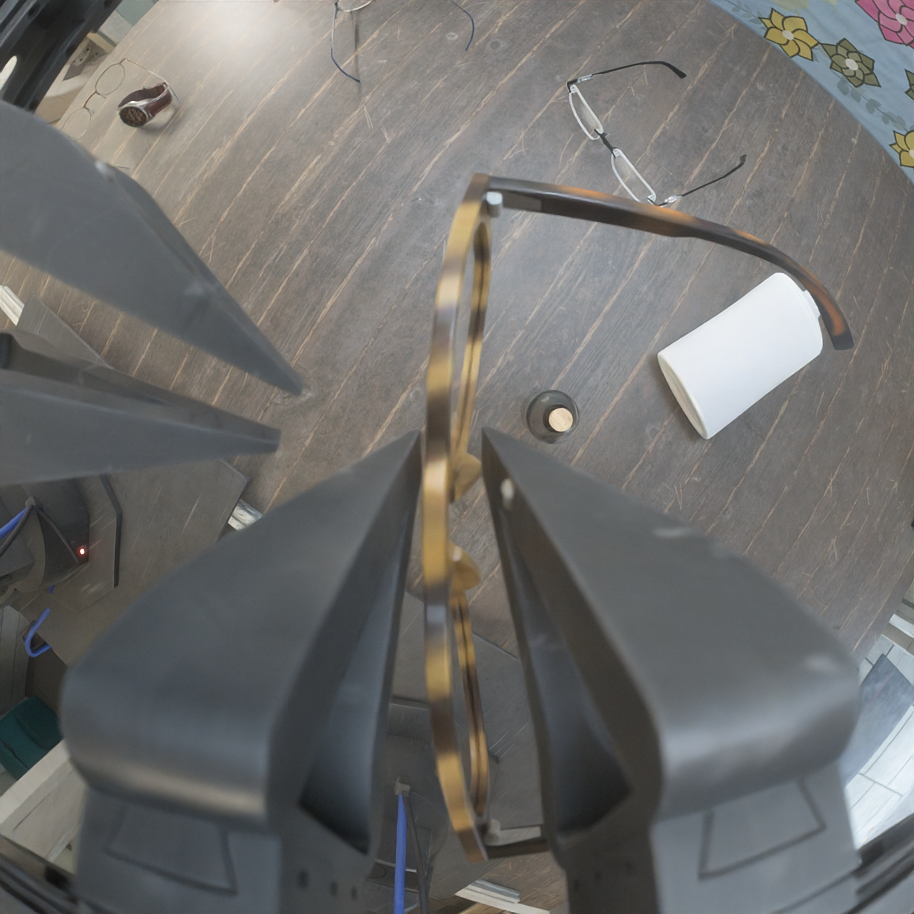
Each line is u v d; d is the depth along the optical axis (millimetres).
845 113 373
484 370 437
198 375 450
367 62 404
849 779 1256
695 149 400
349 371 443
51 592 453
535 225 420
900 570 437
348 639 50
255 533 56
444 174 418
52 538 379
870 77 286
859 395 418
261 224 430
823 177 391
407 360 439
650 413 434
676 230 106
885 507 430
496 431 95
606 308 425
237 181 425
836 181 390
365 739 62
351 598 51
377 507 64
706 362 389
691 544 51
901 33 178
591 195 100
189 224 432
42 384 61
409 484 88
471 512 452
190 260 78
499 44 396
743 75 381
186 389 452
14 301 433
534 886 511
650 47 385
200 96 413
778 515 438
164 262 61
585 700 65
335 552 53
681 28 378
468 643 125
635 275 420
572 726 62
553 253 422
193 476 434
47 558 372
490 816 465
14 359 77
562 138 407
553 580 55
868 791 1271
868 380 416
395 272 431
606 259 420
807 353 386
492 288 428
